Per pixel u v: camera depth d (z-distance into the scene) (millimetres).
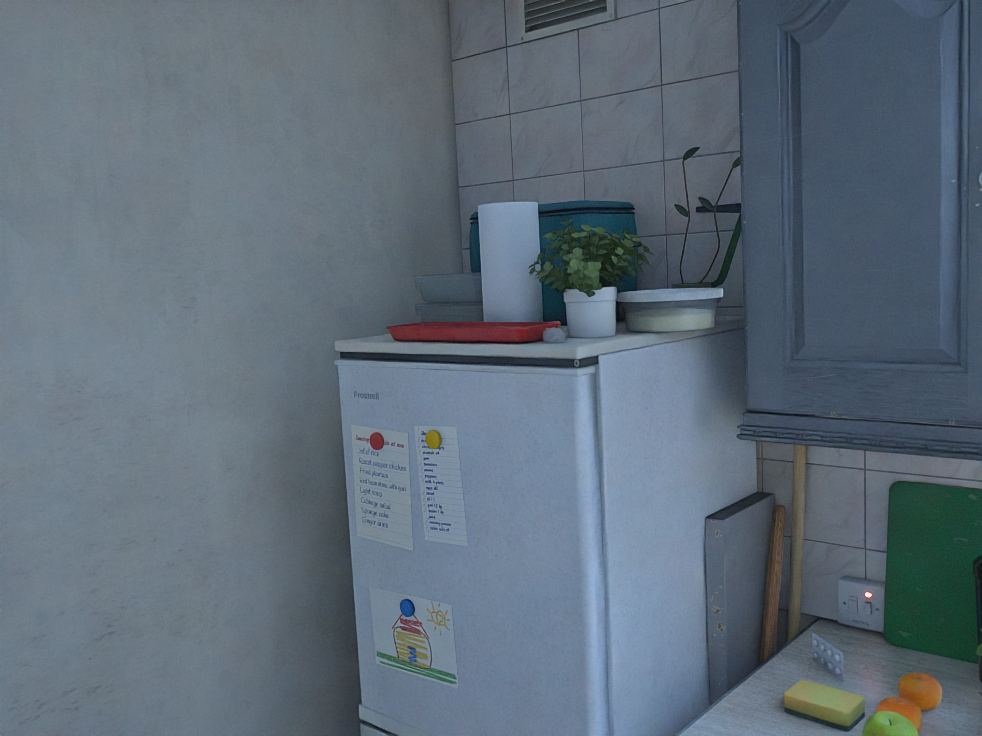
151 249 1695
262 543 1902
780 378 1481
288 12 1905
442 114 2256
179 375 1747
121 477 1667
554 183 2115
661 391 1526
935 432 1337
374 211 2101
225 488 1831
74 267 1590
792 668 1611
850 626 1776
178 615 1762
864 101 1347
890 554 1684
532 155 2147
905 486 1668
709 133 1853
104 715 1658
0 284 1500
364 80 2065
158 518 1724
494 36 2178
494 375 1452
